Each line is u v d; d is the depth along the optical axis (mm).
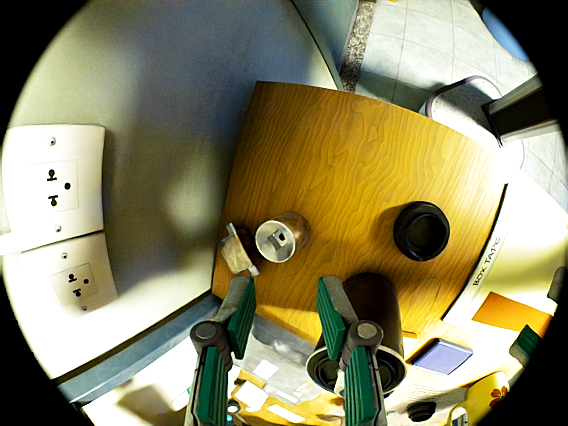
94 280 108
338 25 584
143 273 193
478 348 138
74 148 71
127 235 161
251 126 240
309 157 215
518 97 193
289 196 234
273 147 232
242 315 79
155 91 131
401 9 564
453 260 159
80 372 90
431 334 176
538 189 89
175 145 181
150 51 103
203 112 194
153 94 131
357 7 668
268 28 203
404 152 170
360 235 205
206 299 309
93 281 106
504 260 121
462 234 152
